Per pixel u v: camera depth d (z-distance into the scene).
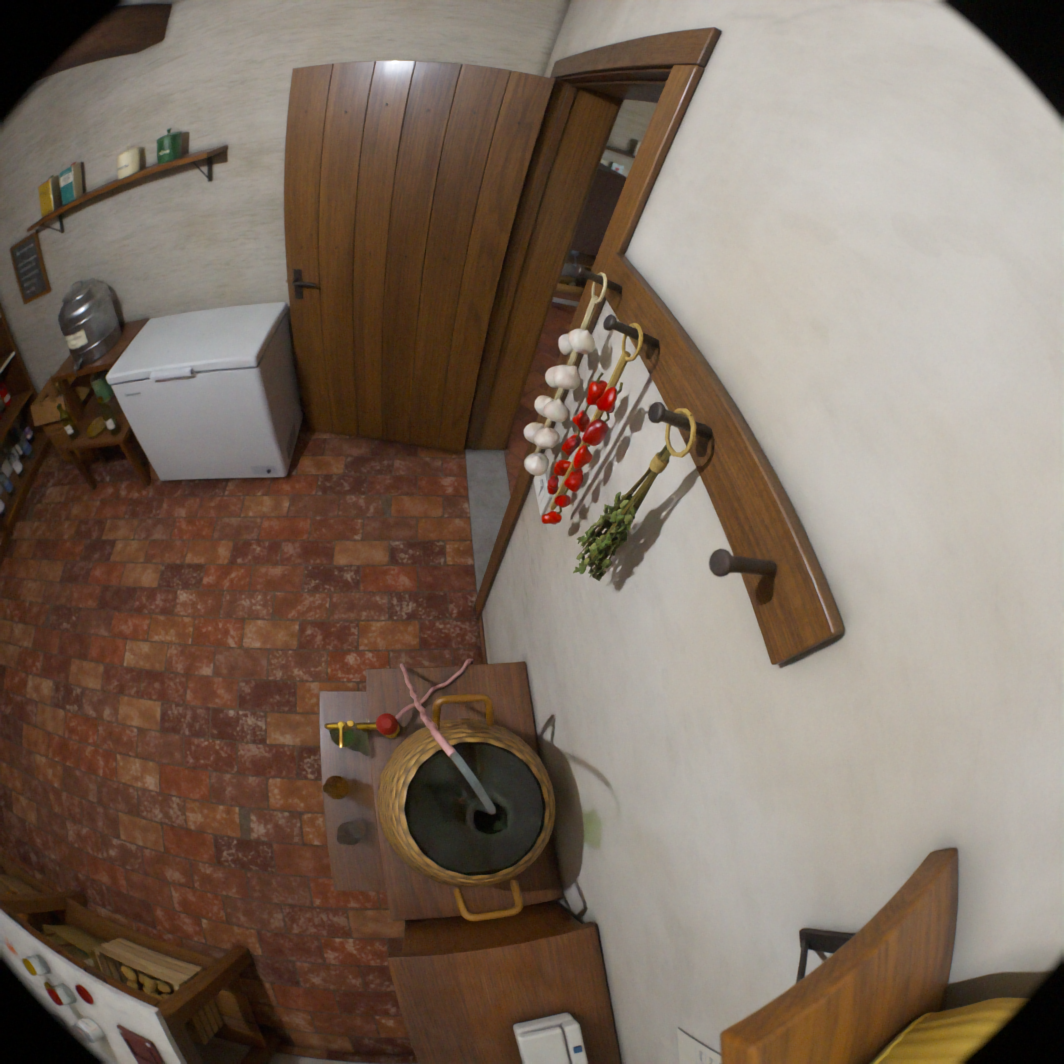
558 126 1.018
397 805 0.627
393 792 0.650
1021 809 0.084
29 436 1.408
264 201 1.230
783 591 0.321
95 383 1.369
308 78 0.687
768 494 0.339
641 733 0.577
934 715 0.181
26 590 1.148
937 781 0.162
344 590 1.865
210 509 1.855
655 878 0.488
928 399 0.192
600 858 0.671
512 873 0.609
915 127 0.103
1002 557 0.143
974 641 0.160
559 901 0.873
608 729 0.681
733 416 0.381
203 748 1.276
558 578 0.935
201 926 0.810
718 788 0.401
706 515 0.458
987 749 0.130
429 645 1.842
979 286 0.125
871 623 0.249
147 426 1.460
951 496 0.183
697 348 0.447
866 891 0.182
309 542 1.937
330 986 0.866
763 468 0.346
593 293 0.600
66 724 0.985
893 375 0.219
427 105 0.896
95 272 1.032
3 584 1.056
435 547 2.116
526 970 0.553
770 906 0.277
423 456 2.413
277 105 0.835
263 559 1.817
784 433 0.339
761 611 0.346
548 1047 0.389
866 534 0.257
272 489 2.029
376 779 0.902
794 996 0.083
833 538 0.290
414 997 0.463
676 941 0.402
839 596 0.282
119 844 0.836
